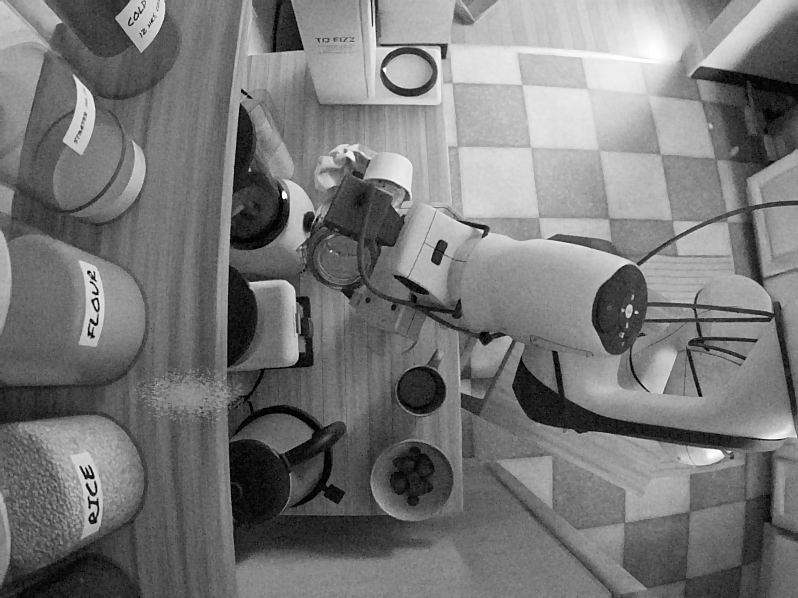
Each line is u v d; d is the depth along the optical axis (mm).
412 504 760
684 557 1622
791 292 1510
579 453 844
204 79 409
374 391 823
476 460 1600
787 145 1736
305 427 762
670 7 1981
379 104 899
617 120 1878
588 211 1817
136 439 363
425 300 419
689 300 1764
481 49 1916
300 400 820
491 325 393
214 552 351
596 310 316
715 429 318
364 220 331
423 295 413
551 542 779
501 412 855
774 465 1569
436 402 776
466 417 1706
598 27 1949
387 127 892
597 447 845
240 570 689
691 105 1897
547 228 1806
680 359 539
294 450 612
